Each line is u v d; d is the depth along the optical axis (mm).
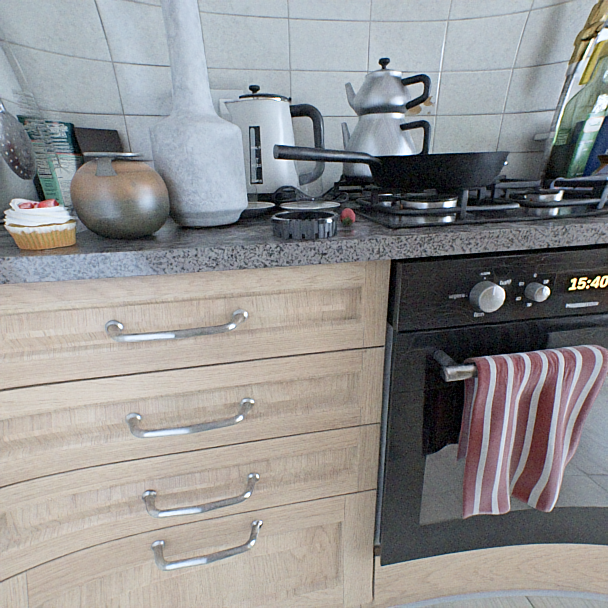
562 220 556
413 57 956
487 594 925
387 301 541
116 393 513
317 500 651
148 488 581
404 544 692
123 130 895
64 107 863
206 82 529
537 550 798
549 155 1061
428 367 565
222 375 534
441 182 559
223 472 600
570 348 539
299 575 707
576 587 955
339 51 921
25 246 437
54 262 415
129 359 500
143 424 544
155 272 438
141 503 593
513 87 1028
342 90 951
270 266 460
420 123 759
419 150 1038
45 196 823
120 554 608
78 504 566
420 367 562
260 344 528
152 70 866
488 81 1010
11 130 651
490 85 1014
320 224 472
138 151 915
